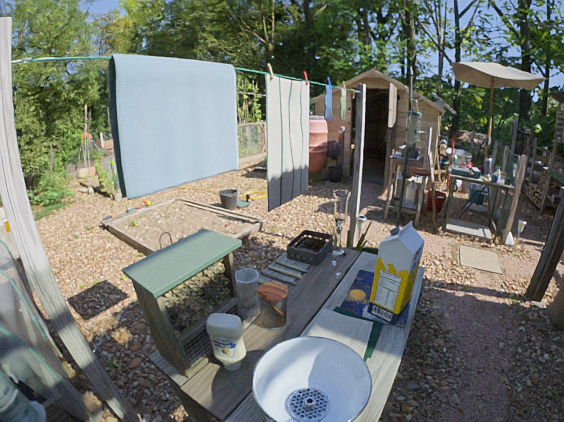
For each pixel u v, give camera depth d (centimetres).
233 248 53.9
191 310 49.6
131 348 137.3
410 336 149.2
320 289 81.2
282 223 317.3
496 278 193.3
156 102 60.8
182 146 71.7
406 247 56.8
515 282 182.3
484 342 131.4
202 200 404.1
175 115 66.9
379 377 49.8
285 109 116.6
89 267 219.5
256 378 42.5
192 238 56.6
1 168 31.8
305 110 131.0
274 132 112.7
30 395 38.6
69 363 114.1
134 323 157.9
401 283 59.9
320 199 401.2
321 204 376.4
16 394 14.2
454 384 109.4
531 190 391.2
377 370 51.7
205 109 75.5
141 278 41.8
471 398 97.8
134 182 60.7
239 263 237.7
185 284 47.8
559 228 133.2
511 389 94.9
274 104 108.5
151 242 252.5
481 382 104.7
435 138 412.1
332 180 482.4
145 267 45.1
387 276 62.4
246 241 276.3
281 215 340.2
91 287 189.8
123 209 369.9
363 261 95.8
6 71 27.5
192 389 47.2
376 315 67.8
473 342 133.6
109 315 160.7
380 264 63.1
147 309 46.6
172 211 335.7
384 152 752.4
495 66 254.0
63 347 125.1
